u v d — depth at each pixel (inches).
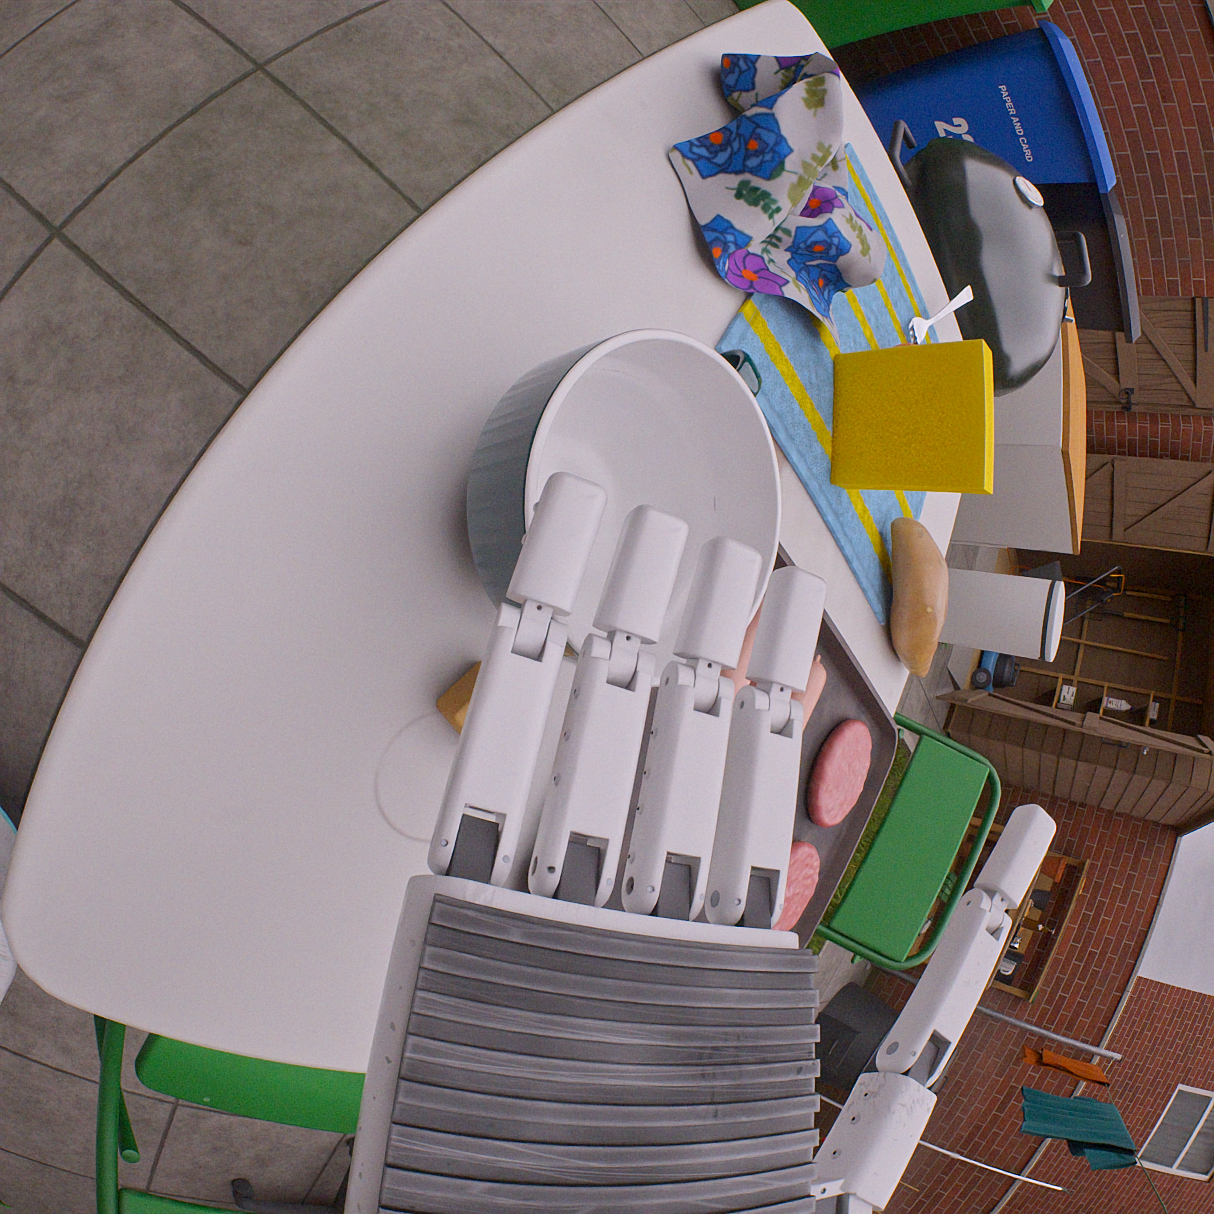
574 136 8.79
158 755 6.06
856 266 12.71
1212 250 48.41
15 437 19.02
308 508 7.18
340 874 7.98
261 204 25.67
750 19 11.57
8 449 18.84
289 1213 27.08
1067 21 34.56
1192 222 47.76
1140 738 73.77
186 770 6.34
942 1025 3.71
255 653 6.92
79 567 22.86
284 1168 30.70
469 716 4.06
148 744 5.96
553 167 8.66
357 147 28.44
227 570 6.54
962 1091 90.57
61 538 21.92
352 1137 35.78
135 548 25.06
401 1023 2.59
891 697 21.20
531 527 4.66
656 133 10.02
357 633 7.88
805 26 13.53
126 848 5.70
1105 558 127.66
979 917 4.39
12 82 10.45
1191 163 39.31
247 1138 28.78
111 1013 5.19
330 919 7.88
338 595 7.63
